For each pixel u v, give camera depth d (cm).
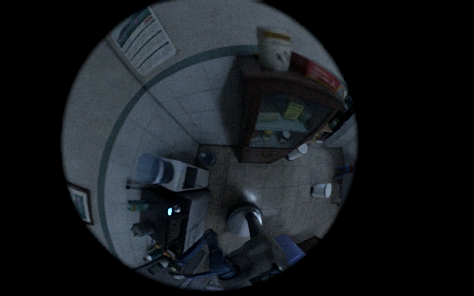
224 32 19.4
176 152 119.9
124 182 44.4
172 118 108.7
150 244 37.2
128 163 52.0
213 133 134.4
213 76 50.6
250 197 114.4
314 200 49.4
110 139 36.1
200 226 90.8
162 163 61.9
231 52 31.2
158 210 43.4
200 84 58.9
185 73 49.8
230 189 132.0
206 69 45.8
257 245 19.6
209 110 87.4
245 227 73.9
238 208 99.2
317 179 64.8
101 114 25.6
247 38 19.7
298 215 56.3
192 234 66.6
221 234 93.9
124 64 28.2
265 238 22.2
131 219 36.7
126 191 44.2
